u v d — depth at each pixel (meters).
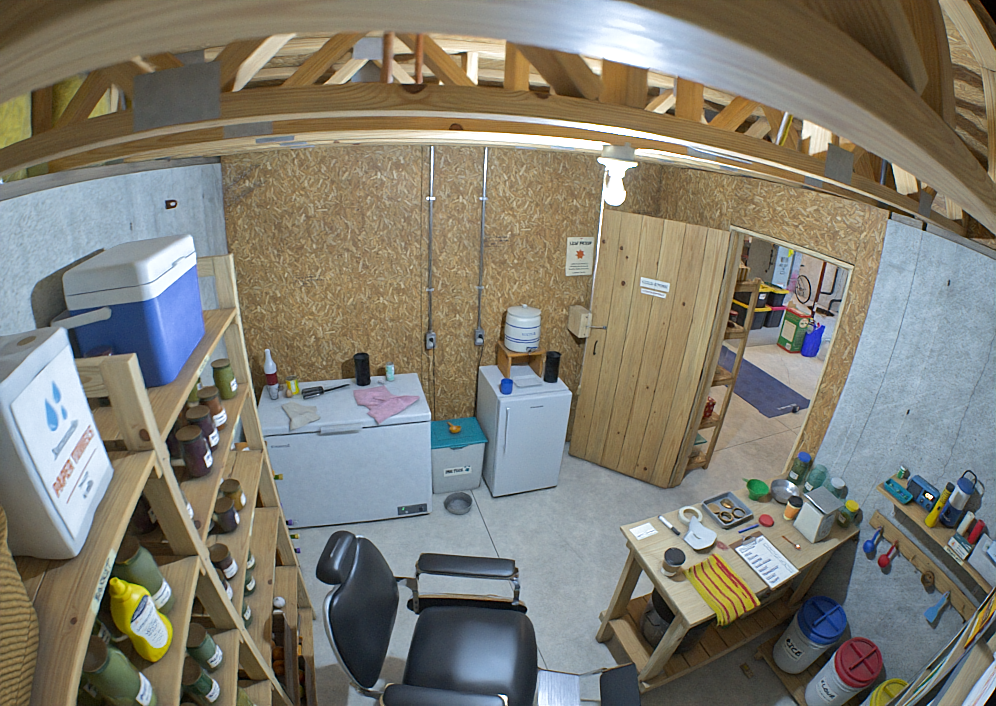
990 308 0.993
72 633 0.346
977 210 0.315
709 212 2.665
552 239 3.082
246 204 2.454
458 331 3.184
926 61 0.180
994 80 0.269
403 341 3.105
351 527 2.883
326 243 2.695
